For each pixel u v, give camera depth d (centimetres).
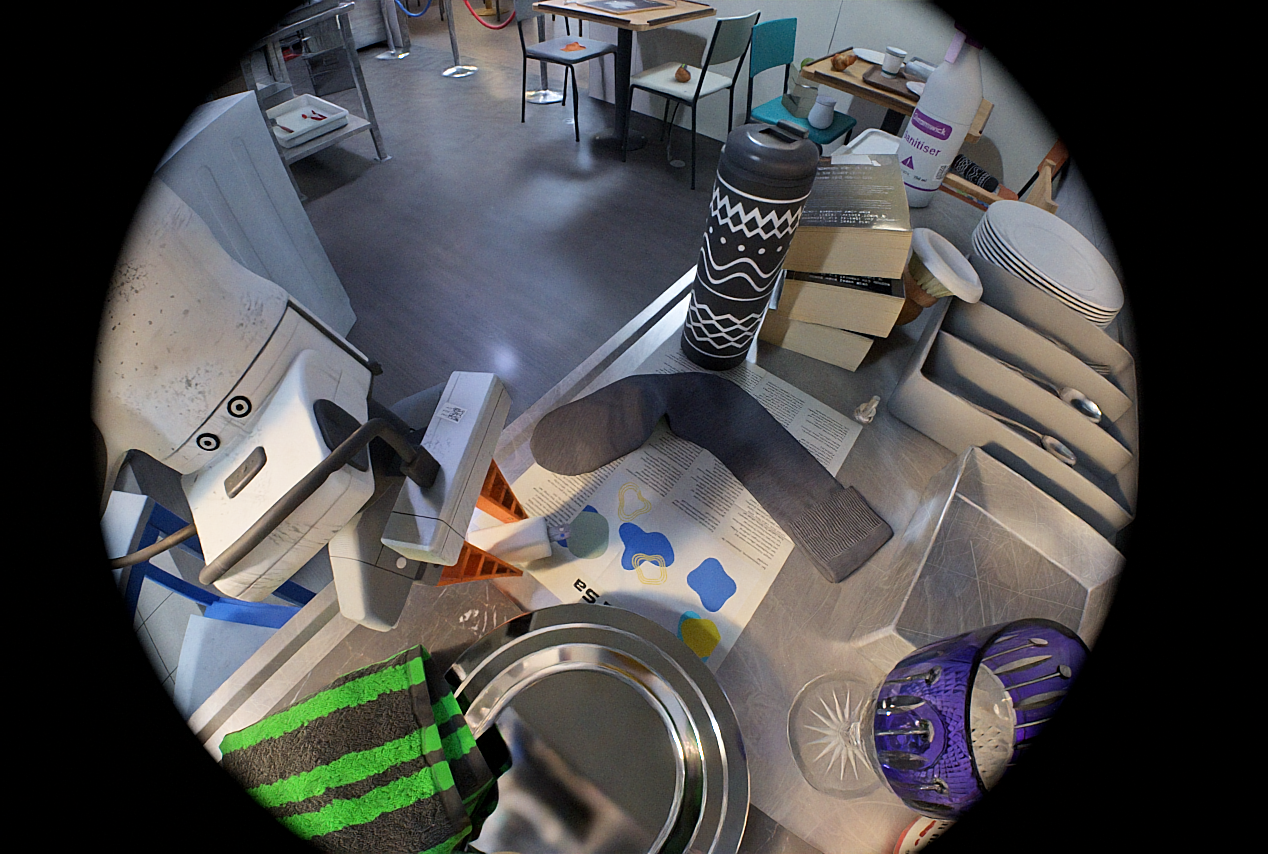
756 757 27.4
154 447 14.4
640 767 26.6
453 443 20.1
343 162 247.9
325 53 291.8
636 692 29.2
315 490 13.6
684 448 40.4
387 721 22.9
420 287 184.7
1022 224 59.1
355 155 252.9
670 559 34.7
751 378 45.3
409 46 389.7
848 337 43.5
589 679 29.5
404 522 18.3
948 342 43.2
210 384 14.1
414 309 177.2
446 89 315.7
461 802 21.3
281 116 238.8
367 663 29.3
